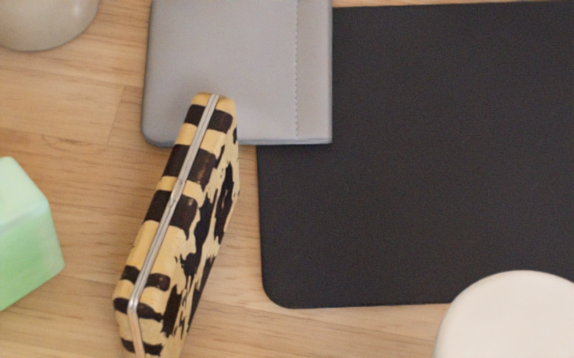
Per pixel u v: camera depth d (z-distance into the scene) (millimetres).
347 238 774
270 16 837
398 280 761
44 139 810
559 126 812
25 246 722
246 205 789
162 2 847
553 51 838
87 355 742
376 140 806
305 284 759
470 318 492
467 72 830
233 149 739
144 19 854
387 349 745
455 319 492
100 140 810
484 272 764
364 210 783
